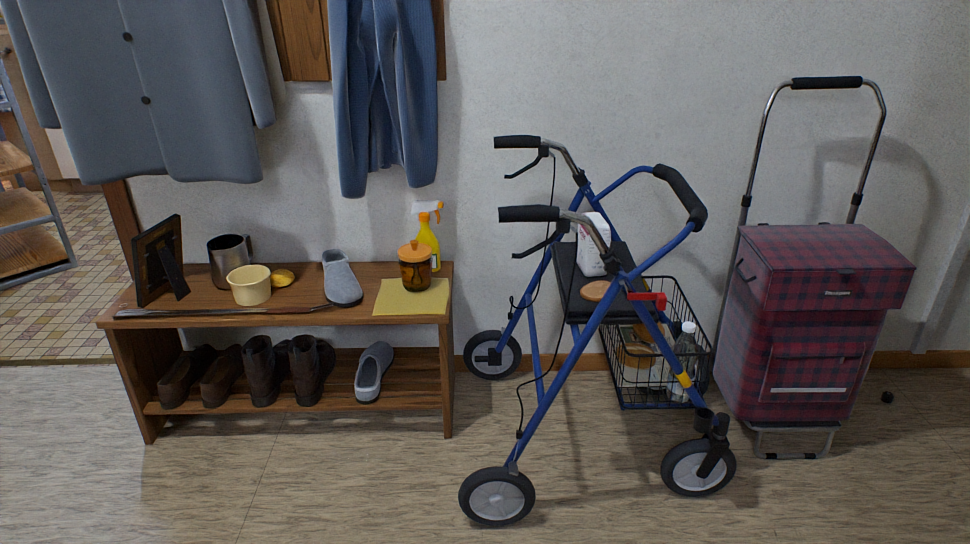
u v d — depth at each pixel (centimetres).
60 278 287.2
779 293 164.8
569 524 171.8
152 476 187.9
